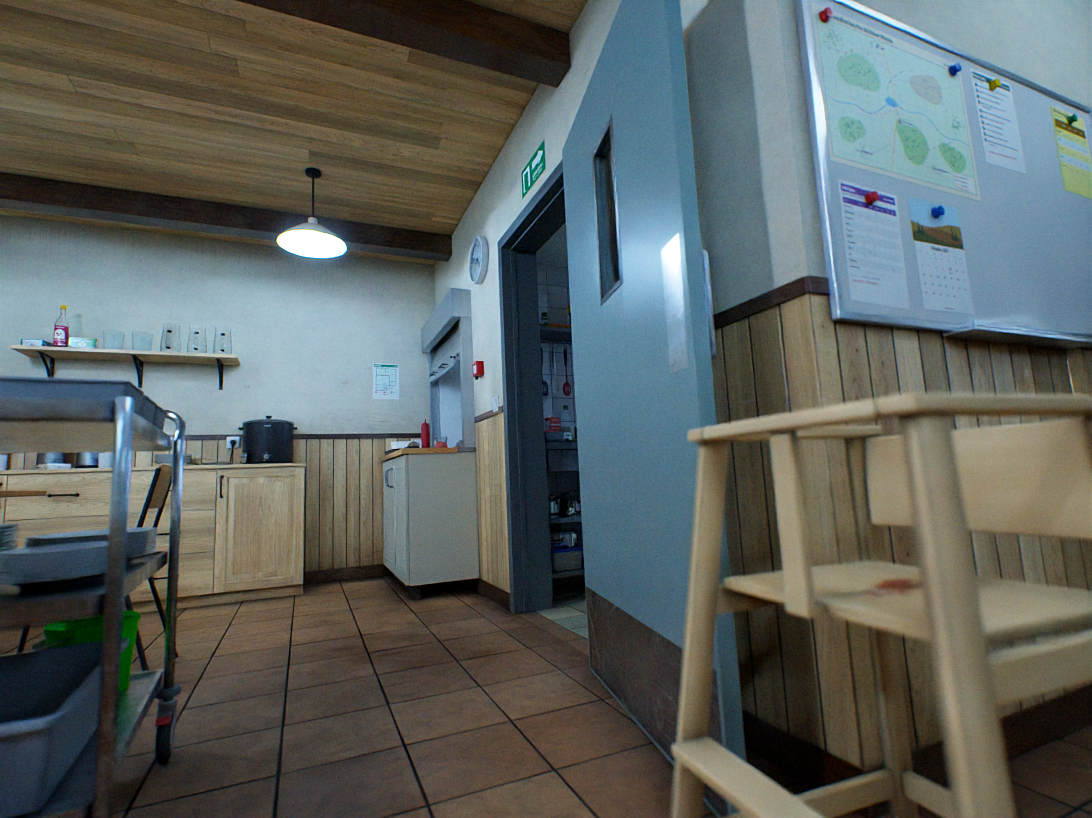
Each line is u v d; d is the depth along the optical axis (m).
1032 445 0.710
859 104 1.357
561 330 3.538
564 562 3.100
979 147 1.558
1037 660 0.502
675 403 1.234
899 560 1.210
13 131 2.808
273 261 4.250
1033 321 1.545
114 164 3.125
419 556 3.318
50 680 1.217
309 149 3.066
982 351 1.450
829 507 1.160
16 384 0.982
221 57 2.392
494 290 3.240
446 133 2.980
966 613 0.486
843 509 1.163
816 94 1.286
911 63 1.476
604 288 1.744
